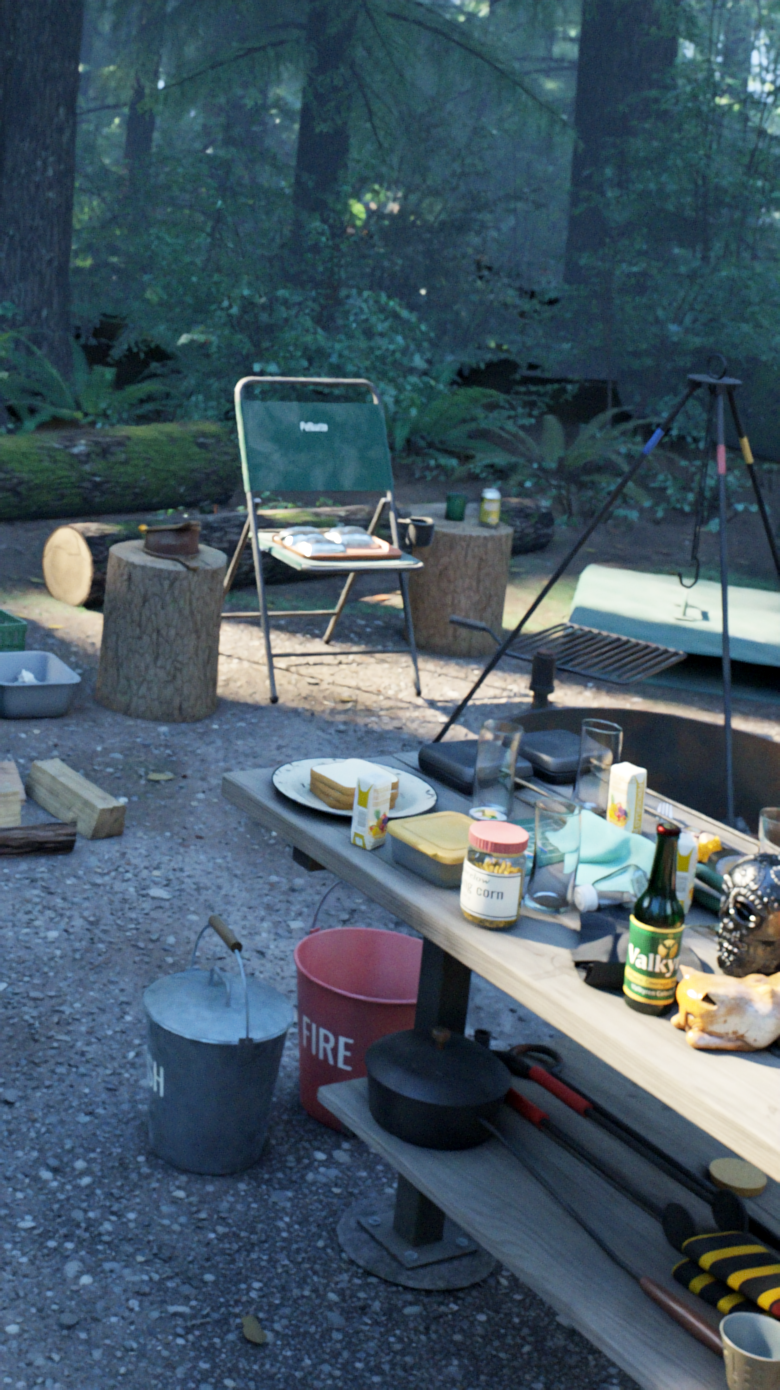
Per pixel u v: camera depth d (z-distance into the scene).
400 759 3.251
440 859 2.705
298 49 12.485
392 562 6.017
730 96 29.358
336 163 13.248
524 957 2.520
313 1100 3.511
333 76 12.684
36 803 4.933
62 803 4.850
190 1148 3.300
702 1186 2.779
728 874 2.537
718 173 13.356
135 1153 3.360
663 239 13.162
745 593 7.317
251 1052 3.259
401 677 6.323
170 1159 3.324
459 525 6.683
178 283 10.550
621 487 4.742
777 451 11.163
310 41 13.007
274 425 6.226
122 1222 3.156
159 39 15.862
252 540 6.067
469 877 2.607
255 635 6.659
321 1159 3.396
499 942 2.559
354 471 6.284
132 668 5.666
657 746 5.139
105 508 8.305
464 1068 2.868
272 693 5.908
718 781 5.084
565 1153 2.856
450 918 2.622
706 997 2.313
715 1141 2.928
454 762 3.122
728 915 2.521
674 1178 2.758
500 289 13.500
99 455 8.250
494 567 6.621
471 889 2.602
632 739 5.145
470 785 3.088
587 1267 2.576
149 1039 3.345
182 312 10.544
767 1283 2.494
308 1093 3.524
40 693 5.567
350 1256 3.108
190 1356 2.835
